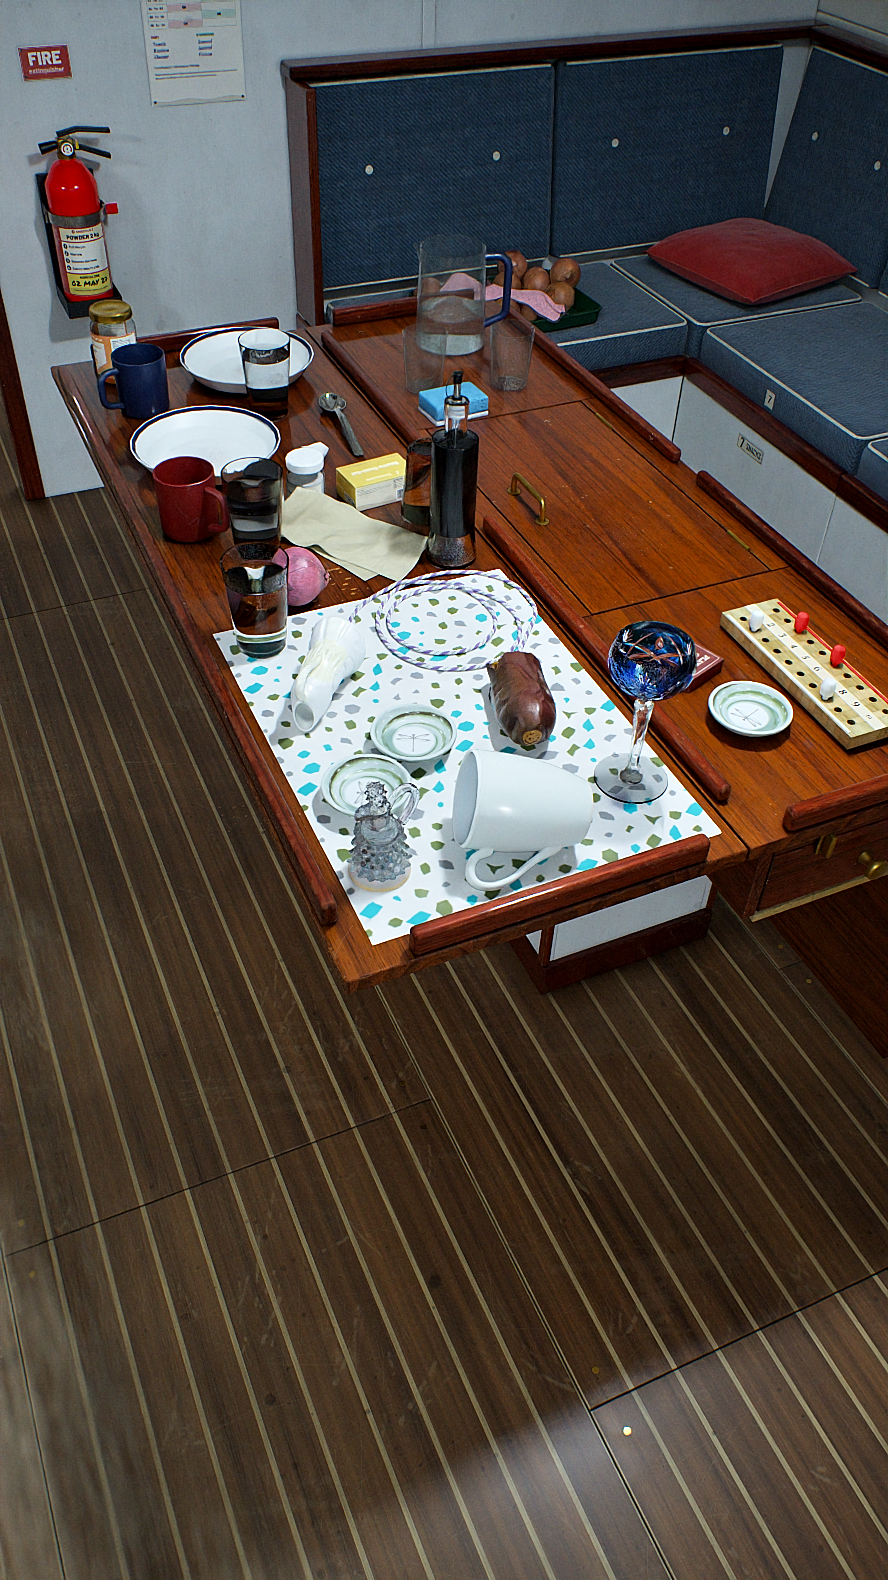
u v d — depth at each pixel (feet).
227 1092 6.218
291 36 8.879
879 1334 5.418
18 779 7.849
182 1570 4.687
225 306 9.953
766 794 4.388
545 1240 5.692
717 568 5.452
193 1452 4.990
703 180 10.622
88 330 9.629
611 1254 5.652
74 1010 6.558
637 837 4.209
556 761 4.482
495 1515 4.854
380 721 4.517
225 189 9.371
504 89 9.518
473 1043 6.477
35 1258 5.561
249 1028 6.506
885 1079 6.386
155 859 7.375
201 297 9.827
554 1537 4.803
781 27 10.138
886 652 5.030
